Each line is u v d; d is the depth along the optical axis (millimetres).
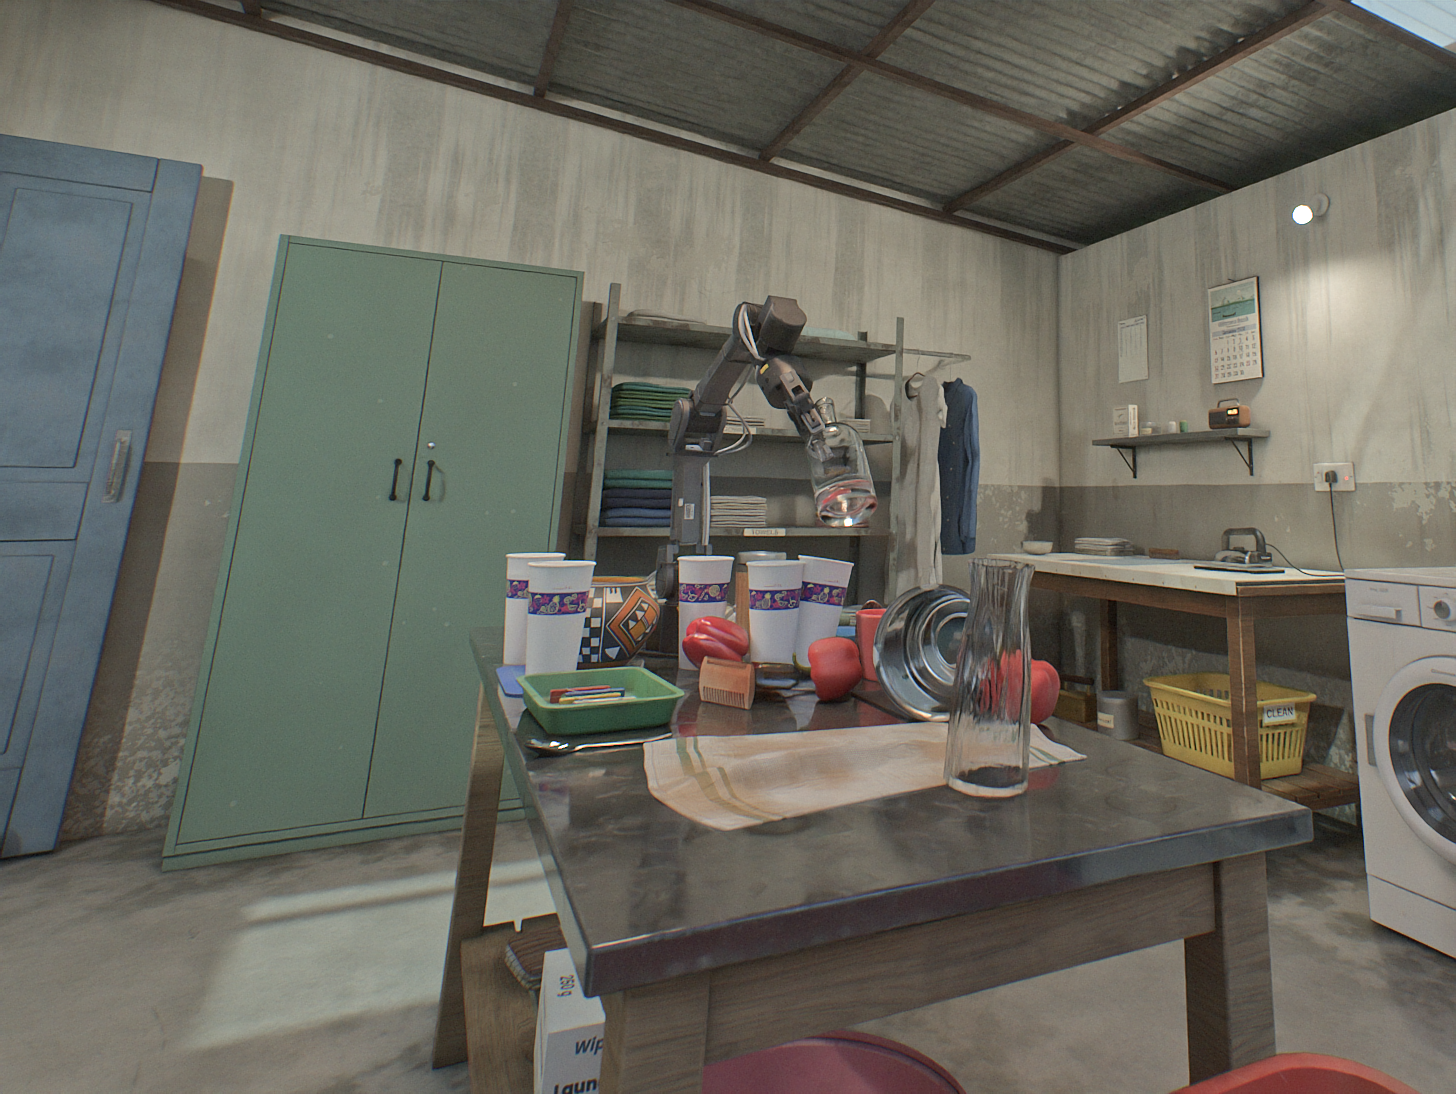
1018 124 3801
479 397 3177
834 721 1155
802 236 4348
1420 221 3163
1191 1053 840
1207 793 892
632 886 657
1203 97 3403
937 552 3836
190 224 3154
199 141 3322
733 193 4225
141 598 3036
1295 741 3112
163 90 3301
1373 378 3250
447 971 1757
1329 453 3371
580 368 3782
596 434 3379
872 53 3241
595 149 3967
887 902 657
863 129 3984
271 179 3401
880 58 3379
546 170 3857
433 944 2194
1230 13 2882
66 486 2893
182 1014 1918
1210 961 832
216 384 3221
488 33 3484
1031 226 4910
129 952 2174
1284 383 3587
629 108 3995
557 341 3326
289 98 3473
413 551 3010
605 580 1525
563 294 3364
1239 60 3058
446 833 2903
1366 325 3299
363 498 2972
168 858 2628
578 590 1323
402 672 2940
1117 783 918
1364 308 3315
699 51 3458
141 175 3113
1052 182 4332
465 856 1799
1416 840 2284
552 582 1306
